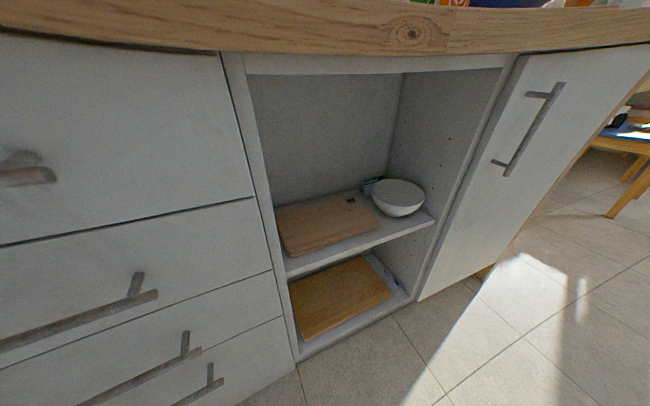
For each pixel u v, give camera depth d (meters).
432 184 0.567
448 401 0.704
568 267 1.149
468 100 0.438
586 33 0.359
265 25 0.179
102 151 0.196
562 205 1.597
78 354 0.294
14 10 0.138
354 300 0.752
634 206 1.607
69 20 0.144
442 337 0.847
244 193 0.270
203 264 0.300
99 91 0.177
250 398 0.696
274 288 0.394
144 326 0.314
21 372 0.277
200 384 0.450
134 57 0.175
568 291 1.037
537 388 0.748
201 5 0.160
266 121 0.479
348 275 0.833
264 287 0.380
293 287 0.786
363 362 0.773
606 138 1.418
